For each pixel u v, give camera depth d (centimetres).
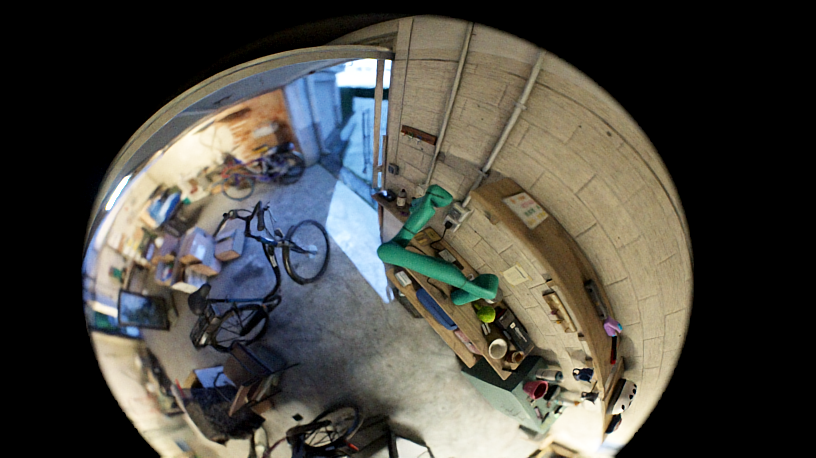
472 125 37.0
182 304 151.0
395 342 161.6
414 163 76.3
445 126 44.1
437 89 29.5
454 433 119.4
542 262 32.3
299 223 129.9
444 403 136.9
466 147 47.5
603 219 21.8
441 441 115.0
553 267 30.7
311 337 158.4
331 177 248.4
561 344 59.1
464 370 138.1
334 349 155.6
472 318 86.7
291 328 160.0
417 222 60.2
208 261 151.2
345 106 358.5
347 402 134.5
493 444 105.1
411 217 60.6
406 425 125.7
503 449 97.4
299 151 219.5
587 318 25.9
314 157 251.1
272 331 156.7
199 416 37.3
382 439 104.0
